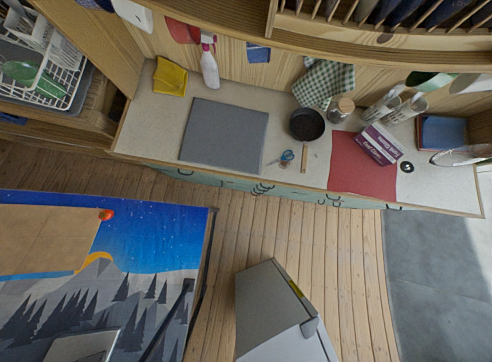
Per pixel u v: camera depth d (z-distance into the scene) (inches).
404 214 73.83
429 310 67.10
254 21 18.05
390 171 36.50
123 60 30.44
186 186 66.05
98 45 26.34
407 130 38.96
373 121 37.86
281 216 67.87
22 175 61.39
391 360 62.59
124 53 30.56
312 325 30.57
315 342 30.52
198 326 57.48
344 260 67.16
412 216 74.01
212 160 32.38
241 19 17.91
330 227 69.24
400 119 36.09
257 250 64.18
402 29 18.15
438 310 67.47
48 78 29.38
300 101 35.50
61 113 31.05
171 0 17.28
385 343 63.25
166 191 64.84
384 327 64.42
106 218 32.34
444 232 73.92
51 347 29.33
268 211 67.69
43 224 32.52
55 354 29.24
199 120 33.78
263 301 39.73
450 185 37.11
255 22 18.05
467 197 36.86
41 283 31.10
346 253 67.81
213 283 60.27
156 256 33.21
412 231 72.64
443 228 74.24
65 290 31.11
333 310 63.14
